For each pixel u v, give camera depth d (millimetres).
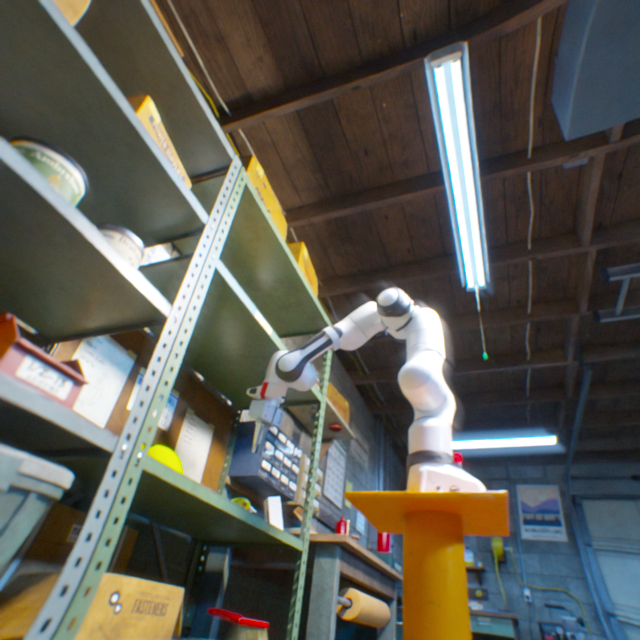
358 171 2325
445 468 1028
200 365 1746
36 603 810
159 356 967
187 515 1339
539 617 4209
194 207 1164
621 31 1333
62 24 868
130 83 1257
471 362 3633
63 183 854
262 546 1605
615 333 3241
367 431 4137
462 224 2021
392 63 1798
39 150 845
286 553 1649
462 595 887
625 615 4025
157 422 934
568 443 4721
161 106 1299
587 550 4330
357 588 2250
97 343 1345
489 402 4020
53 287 1005
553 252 2476
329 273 2979
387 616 1950
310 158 2289
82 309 1066
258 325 1484
